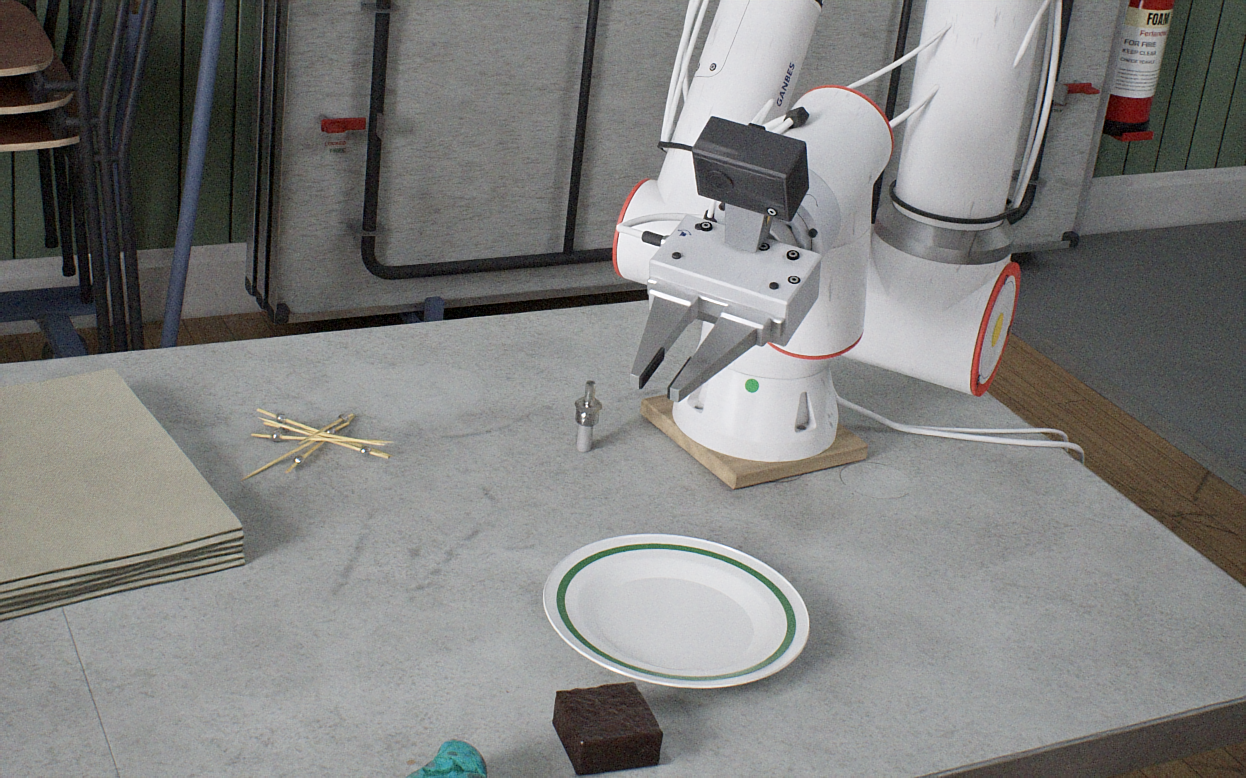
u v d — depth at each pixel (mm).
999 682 1371
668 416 1675
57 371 1667
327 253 3349
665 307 1179
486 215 3464
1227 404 3618
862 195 1293
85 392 1569
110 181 2664
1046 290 4069
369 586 1401
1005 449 1722
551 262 3514
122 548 1355
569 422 1681
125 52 3062
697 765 1244
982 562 1528
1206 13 4349
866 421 1745
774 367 1601
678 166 1396
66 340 3064
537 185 3487
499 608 1393
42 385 1571
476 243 3477
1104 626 1457
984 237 1502
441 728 1252
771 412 1608
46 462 1454
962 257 1496
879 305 1533
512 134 3424
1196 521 3166
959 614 1451
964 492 1636
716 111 1395
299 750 1215
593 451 1635
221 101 3375
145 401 1633
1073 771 1324
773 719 1300
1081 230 4412
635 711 1245
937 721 1318
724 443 1617
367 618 1362
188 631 1324
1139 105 4130
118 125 3099
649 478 1601
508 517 1516
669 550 1464
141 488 1435
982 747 1295
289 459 1566
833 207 1247
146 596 1358
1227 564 3041
